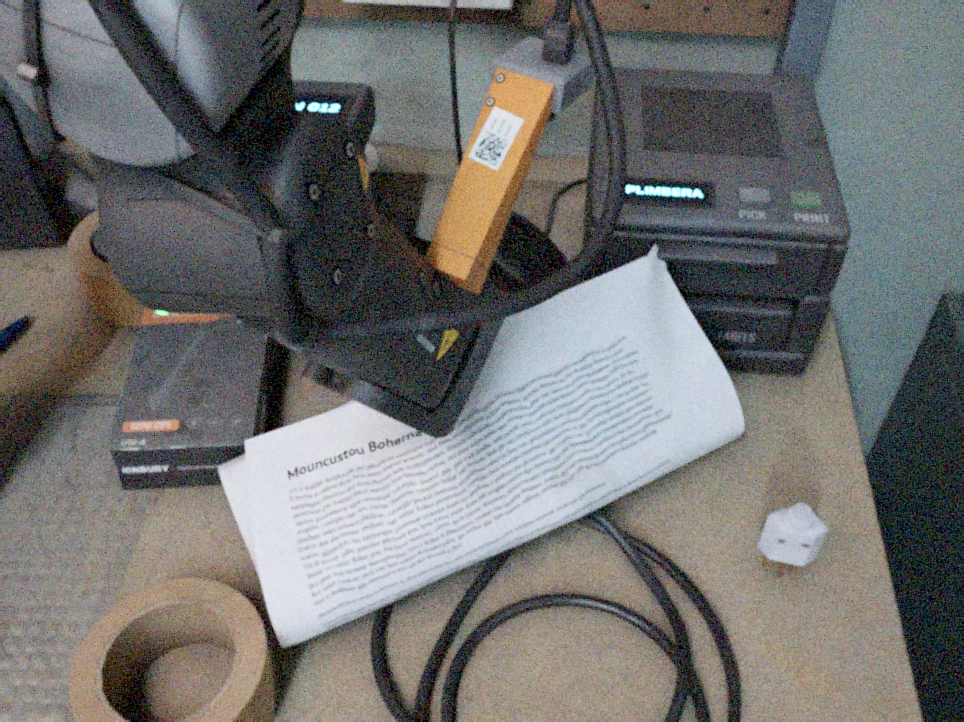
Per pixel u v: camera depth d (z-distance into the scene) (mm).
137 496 637
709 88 734
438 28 849
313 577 526
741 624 566
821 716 525
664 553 601
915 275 983
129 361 728
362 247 316
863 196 922
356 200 308
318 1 820
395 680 543
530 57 416
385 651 556
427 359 413
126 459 617
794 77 745
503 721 525
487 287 457
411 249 383
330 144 292
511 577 590
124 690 530
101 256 735
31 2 229
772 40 821
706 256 617
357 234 310
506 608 564
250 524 583
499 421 556
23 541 612
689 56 840
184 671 548
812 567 593
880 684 538
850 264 983
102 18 219
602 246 359
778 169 655
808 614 570
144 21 228
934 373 994
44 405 696
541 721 525
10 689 541
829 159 665
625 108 714
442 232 412
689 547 604
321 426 562
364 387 427
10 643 562
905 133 869
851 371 1091
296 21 284
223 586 533
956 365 941
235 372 657
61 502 634
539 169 907
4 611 577
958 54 810
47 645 560
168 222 284
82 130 257
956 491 919
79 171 841
